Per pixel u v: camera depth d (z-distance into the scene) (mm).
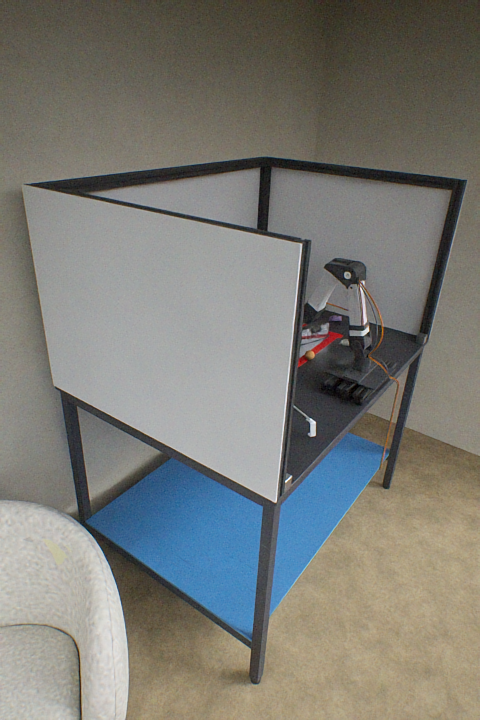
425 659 1873
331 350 2145
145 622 1960
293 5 2347
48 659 1426
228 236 1097
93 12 1578
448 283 2723
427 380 3002
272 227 2565
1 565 1507
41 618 1543
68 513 2201
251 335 1162
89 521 2104
